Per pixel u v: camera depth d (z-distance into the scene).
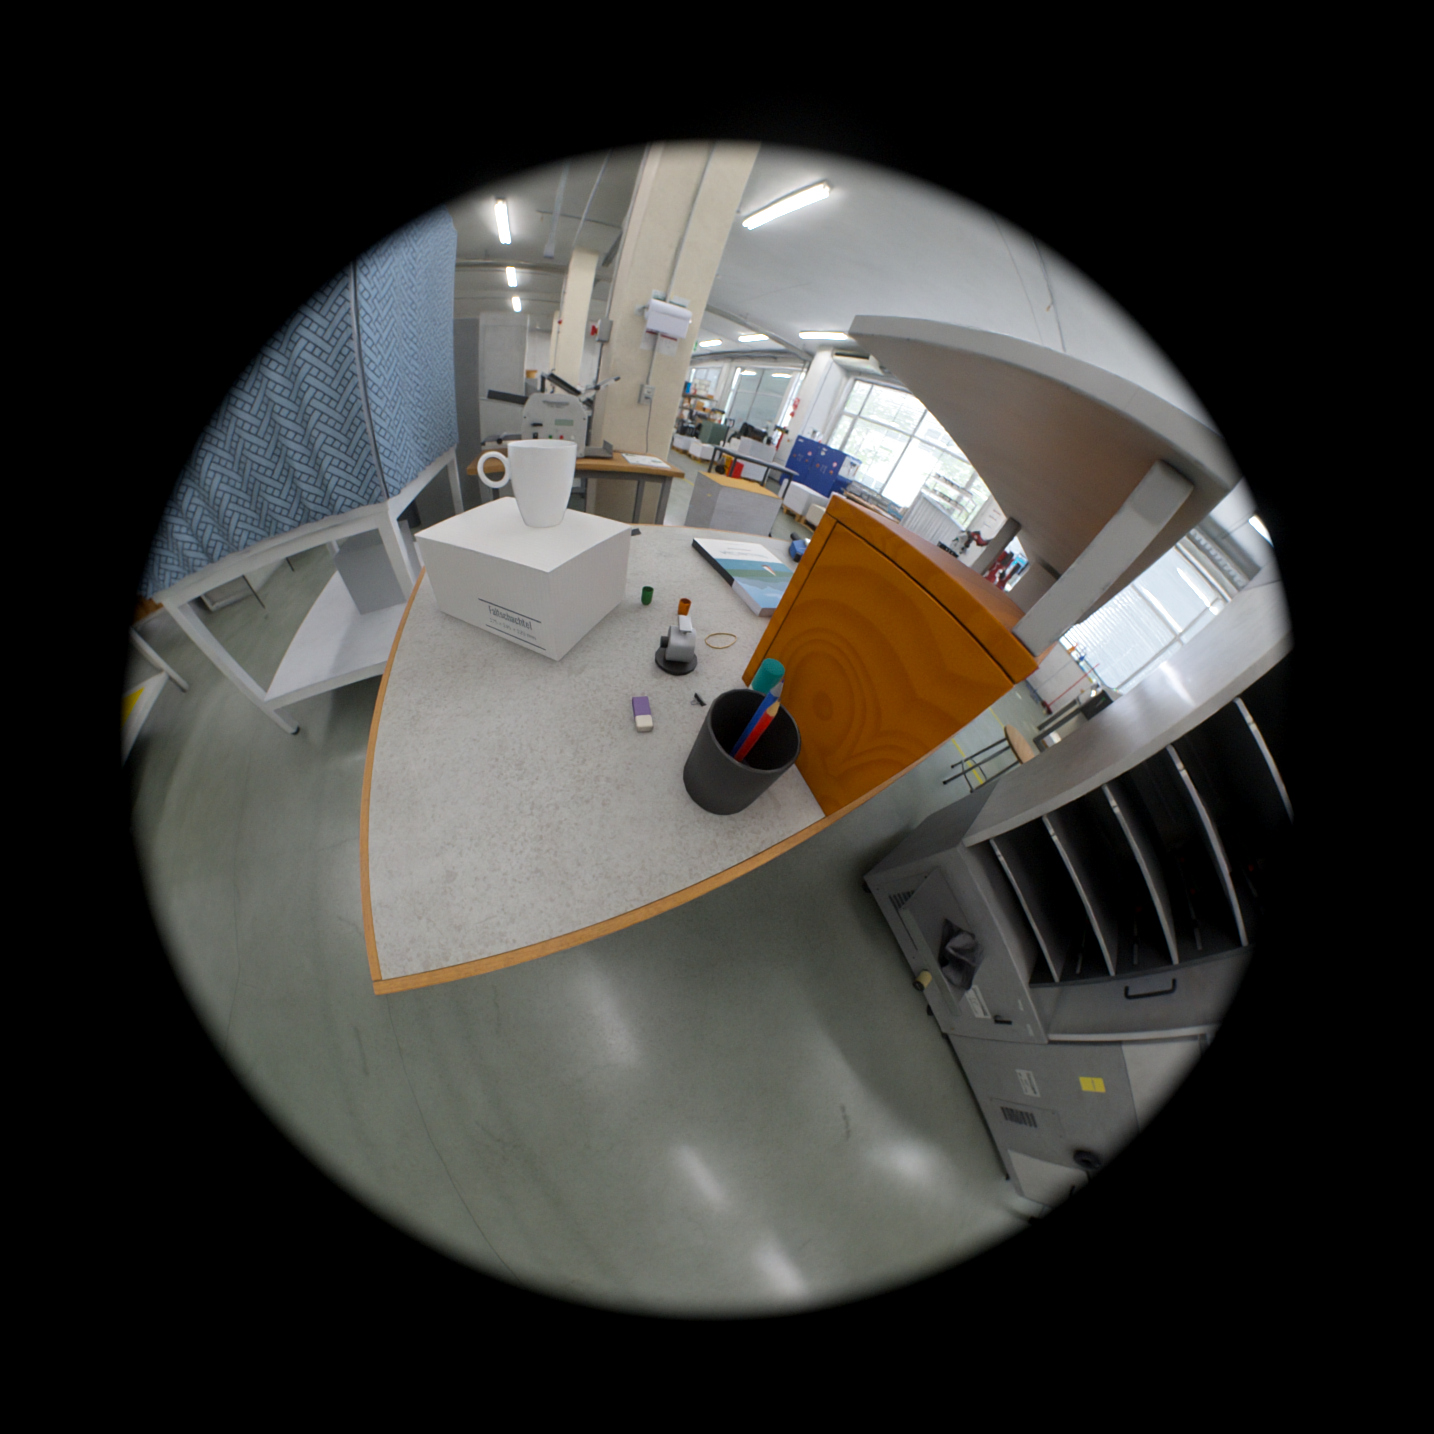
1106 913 0.347
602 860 0.242
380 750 0.218
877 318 0.097
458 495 1.128
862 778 0.273
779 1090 0.566
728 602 0.533
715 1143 0.434
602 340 0.851
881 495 5.140
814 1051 0.658
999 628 0.140
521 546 0.267
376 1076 0.262
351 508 0.367
